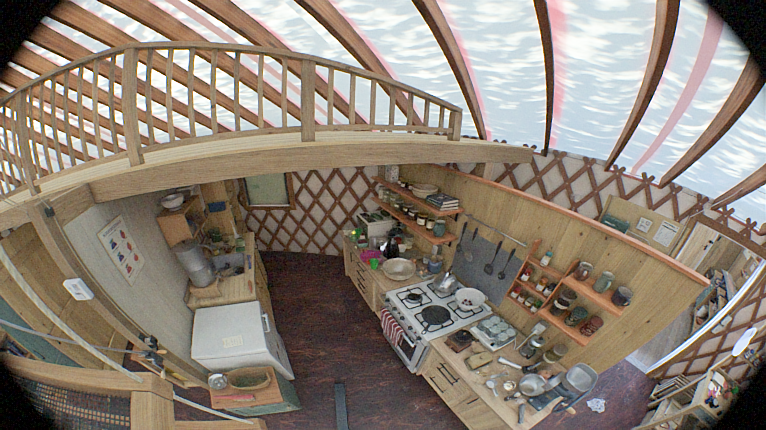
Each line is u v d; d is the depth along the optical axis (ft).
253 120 6.786
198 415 3.218
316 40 2.798
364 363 6.223
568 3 0.970
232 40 2.487
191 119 2.612
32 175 1.204
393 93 3.707
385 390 5.238
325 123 8.161
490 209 4.970
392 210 7.849
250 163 3.168
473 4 1.530
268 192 10.385
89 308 3.594
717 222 2.349
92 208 2.052
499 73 3.048
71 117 2.502
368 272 6.913
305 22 2.260
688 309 5.576
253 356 4.056
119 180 2.254
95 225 2.097
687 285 1.438
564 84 2.678
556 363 3.408
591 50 1.545
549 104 3.147
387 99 5.405
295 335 7.130
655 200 4.222
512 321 4.712
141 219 3.648
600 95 2.408
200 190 6.982
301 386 5.146
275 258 11.665
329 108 3.451
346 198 10.419
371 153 3.896
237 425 0.556
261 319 4.932
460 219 5.951
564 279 3.012
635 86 1.742
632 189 4.765
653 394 2.472
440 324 4.767
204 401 3.784
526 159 5.637
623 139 3.006
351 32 2.544
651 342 4.864
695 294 1.287
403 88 3.665
